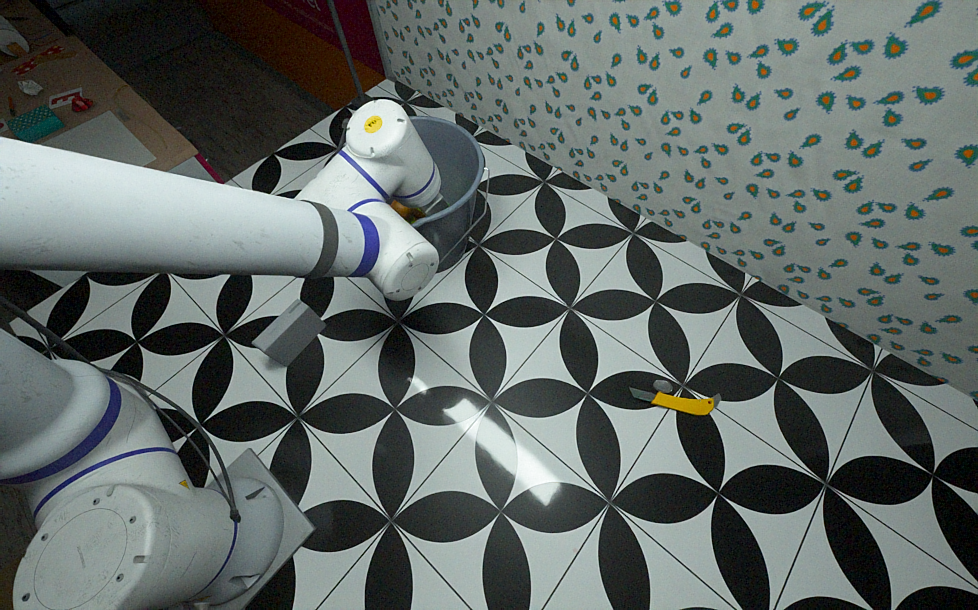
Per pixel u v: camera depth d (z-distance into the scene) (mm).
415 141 580
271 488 737
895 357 839
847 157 653
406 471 758
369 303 940
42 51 1464
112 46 3116
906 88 552
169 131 1220
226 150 2499
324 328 911
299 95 2753
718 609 644
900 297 752
